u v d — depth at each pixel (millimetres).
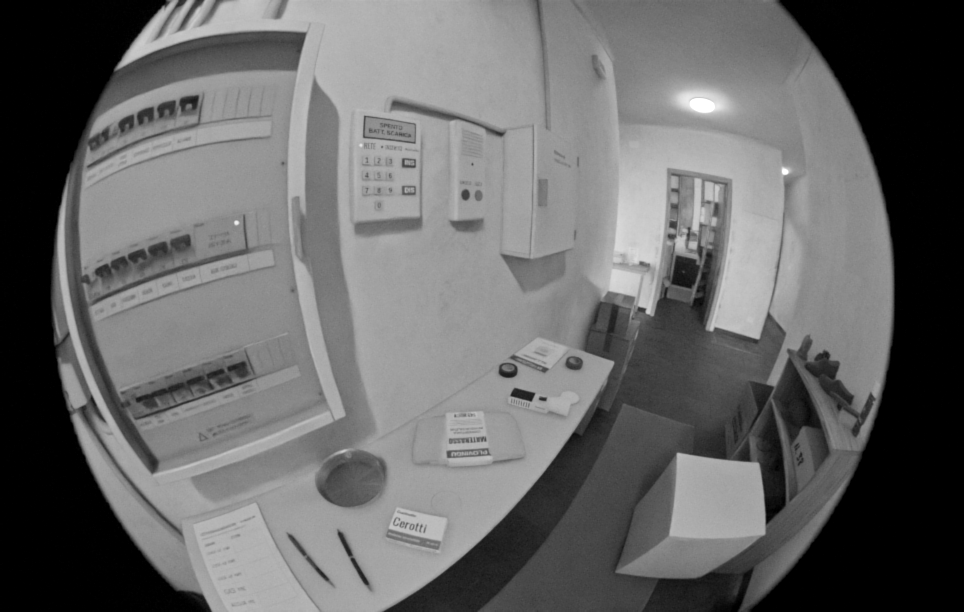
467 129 519
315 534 278
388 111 388
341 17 250
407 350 576
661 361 2218
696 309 3529
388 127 389
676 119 2208
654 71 1383
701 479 556
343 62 302
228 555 131
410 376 598
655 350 2432
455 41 445
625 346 1517
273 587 124
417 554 287
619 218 3426
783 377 629
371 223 447
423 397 647
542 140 605
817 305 568
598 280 1688
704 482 537
